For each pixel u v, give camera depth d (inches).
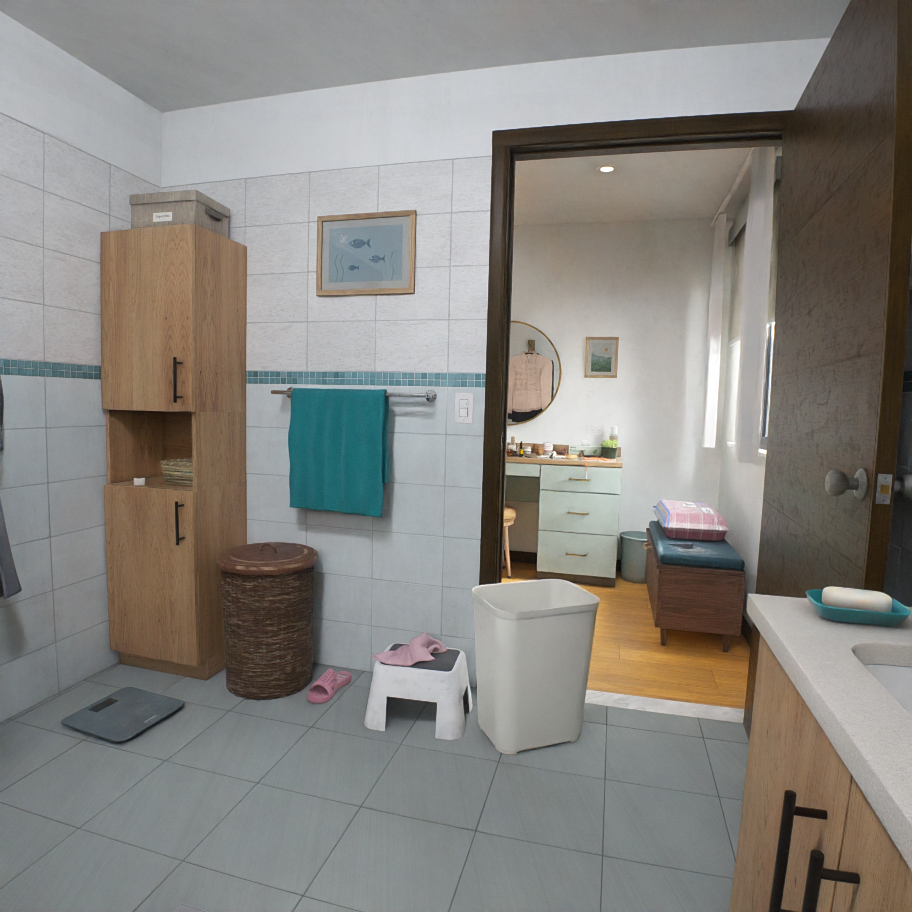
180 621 90.62
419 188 89.60
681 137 79.71
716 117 77.65
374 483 89.15
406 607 95.45
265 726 80.24
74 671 88.93
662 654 107.66
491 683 76.14
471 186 87.53
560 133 83.07
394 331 92.38
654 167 119.86
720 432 153.92
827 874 20.27
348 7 72.21
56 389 84.14
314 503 91.66
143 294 87.81
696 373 154.35
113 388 90.56
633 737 79.86
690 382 154.91
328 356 95.59
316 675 96.14
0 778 65.59
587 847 59.03
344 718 83.14
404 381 92.58
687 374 154.95
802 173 65.84
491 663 75.75
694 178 124.64
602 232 157.67
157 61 84.26
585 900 52.23
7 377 76.70
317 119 93.00
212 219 92.09
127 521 91.80
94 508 91.80
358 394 88.73
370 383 94.07
